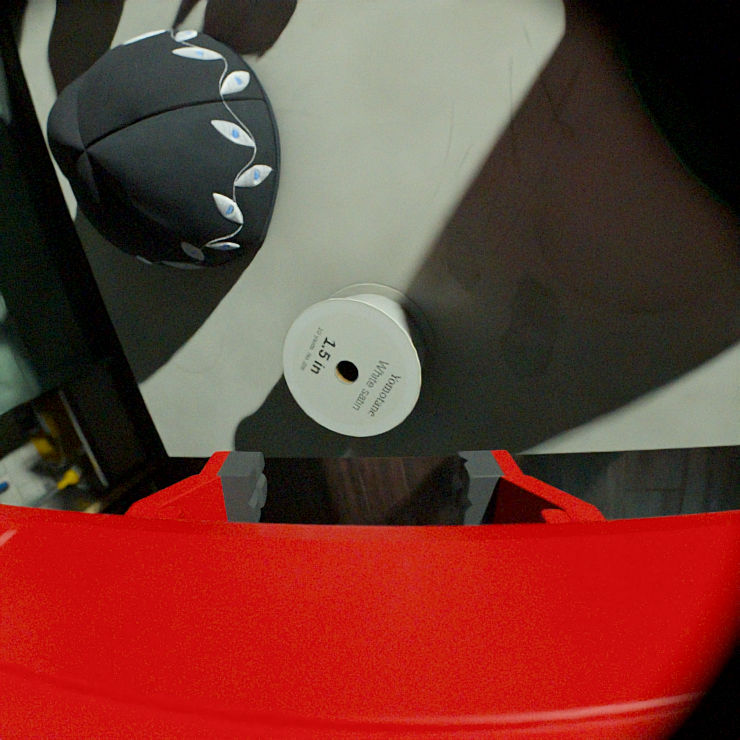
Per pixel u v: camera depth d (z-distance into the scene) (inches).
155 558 2.69
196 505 4.19
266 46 8.24
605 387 8.23
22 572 2.55
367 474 56.86
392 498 56.68
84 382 69.43
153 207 8.47
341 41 7.57
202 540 2.85
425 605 2.20
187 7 8.48
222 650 2.01
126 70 7.22
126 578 2.51
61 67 10.84
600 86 5.95
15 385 55.84
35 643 2.01
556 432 9.18
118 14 9.27
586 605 2.03
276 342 11.78
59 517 3.18
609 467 40.89
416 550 2.62
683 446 7.84
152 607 2.29
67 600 2.33
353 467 57.46
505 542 2.60
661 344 7.32
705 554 2.18
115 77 7.24
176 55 7.42
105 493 71.78
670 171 6.01
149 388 15.34
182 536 2.90
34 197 60.63
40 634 2.07
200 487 4.20
